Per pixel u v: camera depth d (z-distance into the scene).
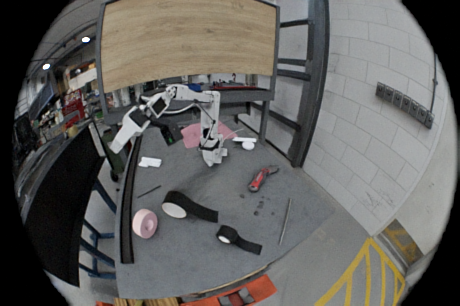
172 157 0.543
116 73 0.561
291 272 0.701
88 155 0.510
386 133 0.649
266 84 1.888
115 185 1.264
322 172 1.399
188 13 0.553
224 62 0.856
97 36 0.329
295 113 1.551
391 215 0.586
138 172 0.451
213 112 0.396
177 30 0.600
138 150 0.562
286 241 0.278
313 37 0.950
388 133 0.631
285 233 0.297
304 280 0.626
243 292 0.600
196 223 0.316
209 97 0.355
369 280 0.397
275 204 0.375
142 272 0.180
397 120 0.525
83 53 5.276
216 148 0.496
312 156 1.505
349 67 0.799
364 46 0.562
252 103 2.303
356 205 0.991
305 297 0.505
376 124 0.727
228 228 0.270
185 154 0.565
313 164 1.510
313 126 1.402
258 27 0.779
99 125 3.005
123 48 0.498
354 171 1.011
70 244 0.167
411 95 0.335
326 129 1.253
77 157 0.396
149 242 0.249
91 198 1.007
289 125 1.625
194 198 0.383
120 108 0.716
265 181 0.454
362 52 0.611
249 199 0.391
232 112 1.244
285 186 0.435
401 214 0.524
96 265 0.427
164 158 0.534
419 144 0.346
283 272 0.710
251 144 0.622
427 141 0.263
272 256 0.248
